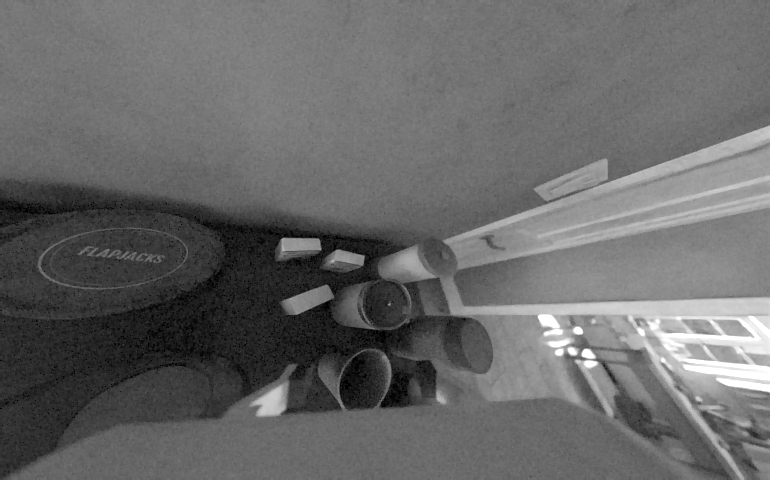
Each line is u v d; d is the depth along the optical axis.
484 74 0.128
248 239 0.282
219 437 0.060
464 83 0.132
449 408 0.074
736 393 2.913
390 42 0.105
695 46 0.128
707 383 3.197
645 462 0.054
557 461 0.055
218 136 0.146
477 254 0.988
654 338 3.605
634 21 0.110
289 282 0.286
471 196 0.307
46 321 0.157
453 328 0.239
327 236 0.405
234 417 0.074
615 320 3.724
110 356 0.166
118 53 0.095
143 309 0.150
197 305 0.214
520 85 0.138
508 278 1.445
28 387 0.140
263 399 0.086
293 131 0.151
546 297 1.249
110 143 0.141
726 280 0.794
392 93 0.132
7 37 0.086
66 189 0.179
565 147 0.215
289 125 0.145
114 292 0.141
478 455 0.056
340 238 0.430
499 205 0.360
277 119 0.139
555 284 1.223
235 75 0.110
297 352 0.248
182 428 0.063
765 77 0.159
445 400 0.099
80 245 0.143
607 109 0.170
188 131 0.139
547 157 0.229
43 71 0.098
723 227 0.816
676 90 0.160
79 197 0.192
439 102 0.143
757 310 0.732
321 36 0.099
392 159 0.197
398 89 0.130
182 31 0.091
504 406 0.076
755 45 0.132
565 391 2.320
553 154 0.225
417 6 0.093
